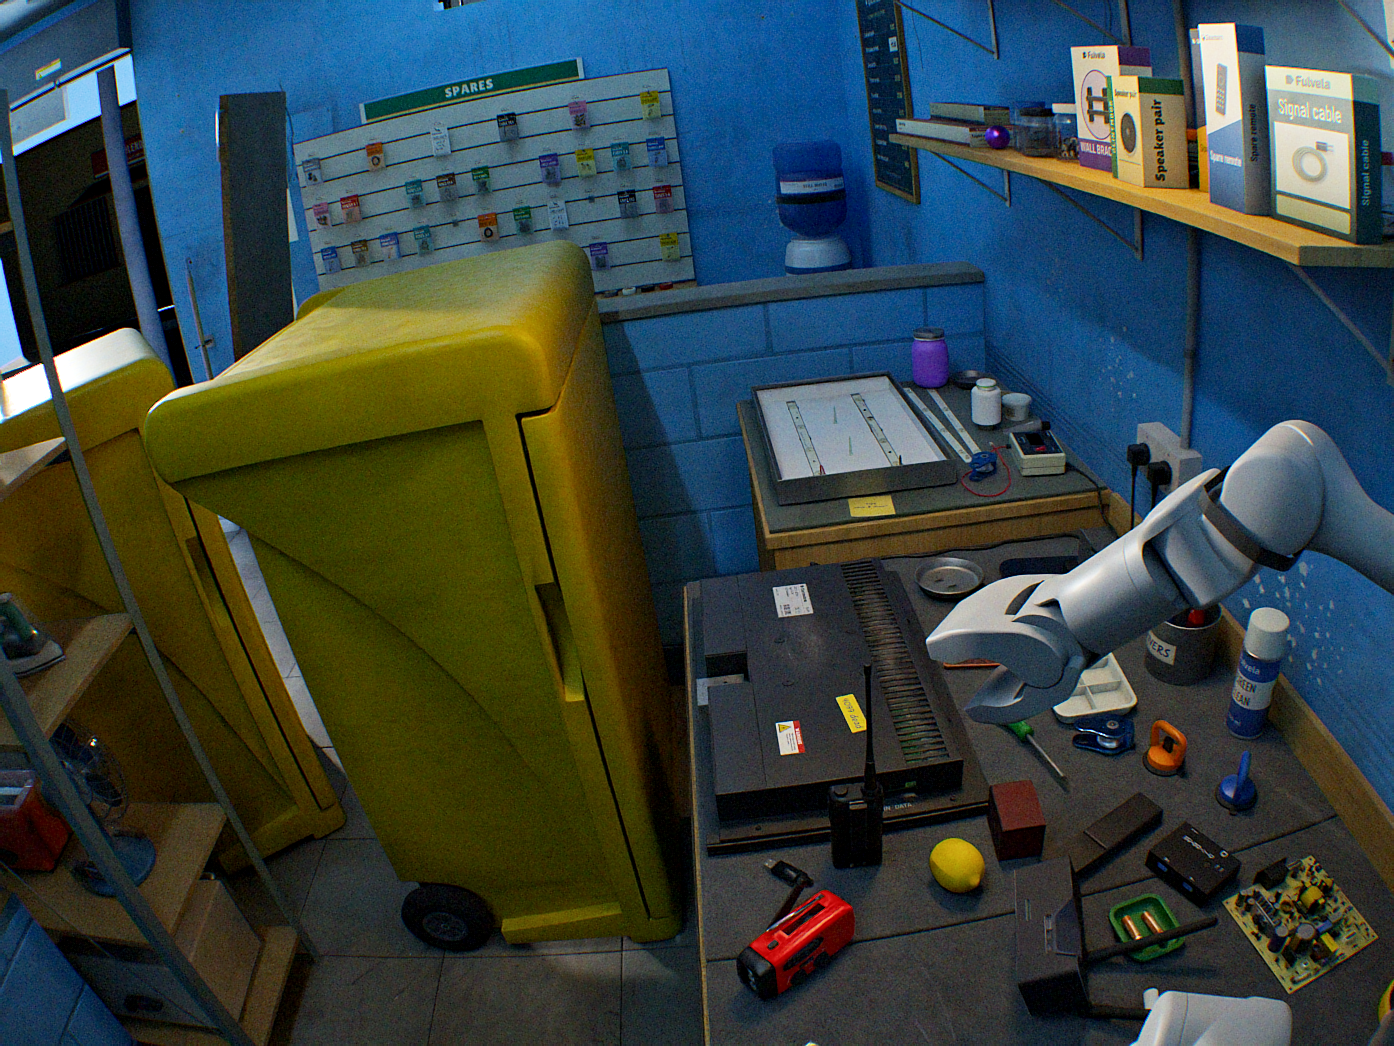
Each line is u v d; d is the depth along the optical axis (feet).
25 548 5.035
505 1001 5.570
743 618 4.370
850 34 10.213
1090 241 4.951
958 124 5.082
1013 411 6.188
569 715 5.038
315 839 7.168
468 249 11.949
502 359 4.148
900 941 2.819
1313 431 1.493
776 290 7.126
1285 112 2.080
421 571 4.666
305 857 6.956
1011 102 5.684
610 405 6.628
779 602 4.458
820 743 3.495
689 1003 5.463
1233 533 1.549
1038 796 3.324
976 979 2.615
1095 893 2.848
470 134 11.248
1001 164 4.127
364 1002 5.558
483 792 5.420
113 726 5.804
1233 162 2.364
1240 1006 1.017
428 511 4.519
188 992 4.245
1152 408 4.540
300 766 6.950
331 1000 5.563
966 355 7.458
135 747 5.959
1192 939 2.538
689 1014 5.379
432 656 4.898
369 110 10.967
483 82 10.932
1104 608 1.863
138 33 10.040
